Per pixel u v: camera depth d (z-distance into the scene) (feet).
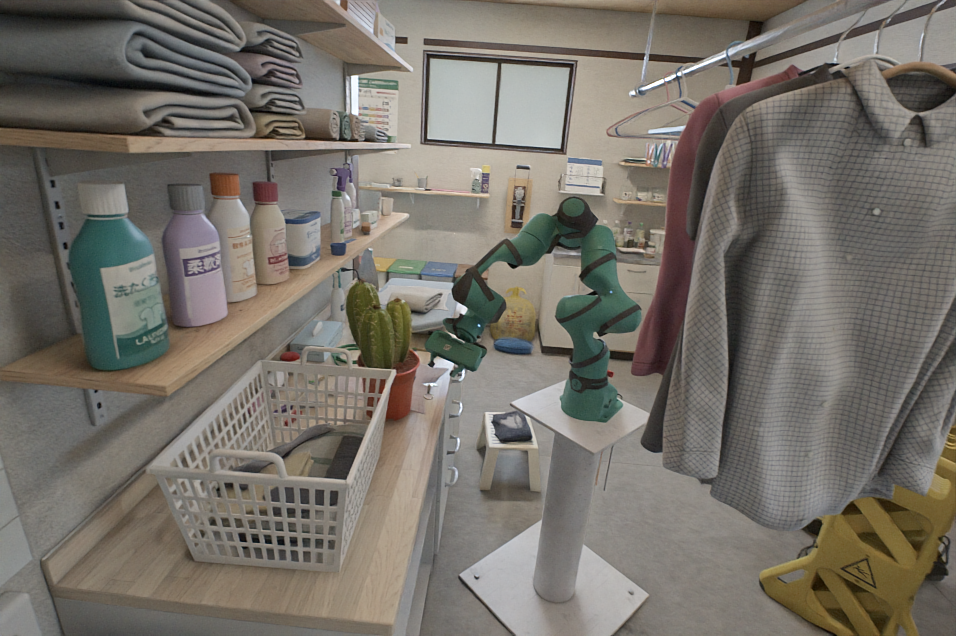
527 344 12.898
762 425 2.590
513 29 11.914
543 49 12.010
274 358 5.025
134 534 2.906
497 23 11.890
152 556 2.768
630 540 6.834
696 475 2.684
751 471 2.675
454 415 5.995
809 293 2.367
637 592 5.967
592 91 12.271
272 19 4.219
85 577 2.603
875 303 2.487
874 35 7.906
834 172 2.270
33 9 1.828
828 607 5.660
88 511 2.800
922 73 2.122
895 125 2.094
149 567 2.697
